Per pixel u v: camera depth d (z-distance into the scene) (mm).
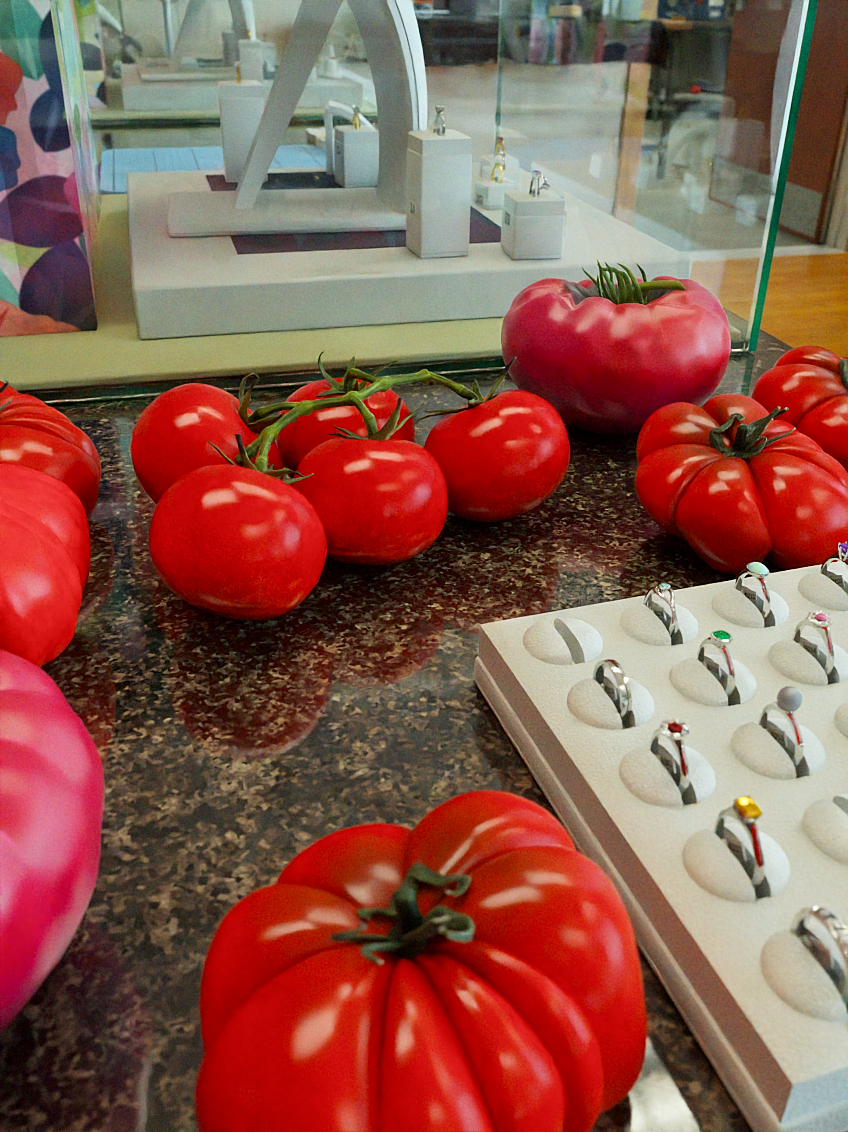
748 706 325
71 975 268
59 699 269
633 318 519
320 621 412
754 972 239
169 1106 238
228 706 365
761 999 233
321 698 369
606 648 352
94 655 390
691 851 268
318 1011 202
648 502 445
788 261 4676
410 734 353
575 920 216
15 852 217
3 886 210
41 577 342
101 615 414
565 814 312
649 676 338
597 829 294
